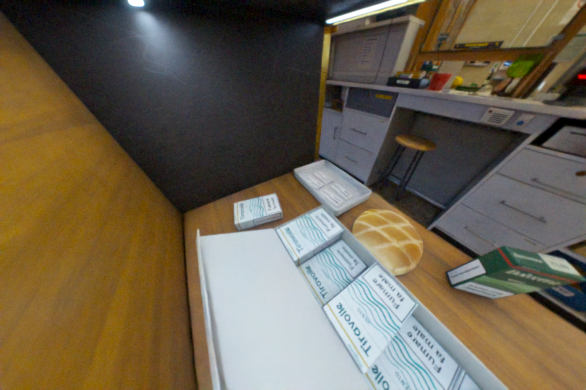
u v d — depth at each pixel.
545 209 0.682
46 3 0.104
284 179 0.370
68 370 0.062
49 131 0.099
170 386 0.103
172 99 0.181
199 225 0.263
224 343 0.086
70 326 0.069
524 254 0.130
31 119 0.090
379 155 1.417
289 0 0.157
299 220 0.217
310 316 0.124
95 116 0.152
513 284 0.143
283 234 0.199
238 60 0.196
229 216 0.280
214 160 0.260
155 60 0.154
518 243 0.804
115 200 0.135
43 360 0.056
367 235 0.214
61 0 0.106
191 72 0.177
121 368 0.081
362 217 0.244
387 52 1.063
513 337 0.146
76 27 0.116
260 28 0.188
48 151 0.093
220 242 0.146
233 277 0.123
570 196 0.610
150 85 0.163
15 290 0.058
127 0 0.121
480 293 0.173
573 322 0.754
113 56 0.136
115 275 0.104
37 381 0.053
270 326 0.105
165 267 0.165
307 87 0.278
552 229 0.684
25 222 0.069
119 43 0.134
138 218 0.156
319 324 0.121
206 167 0.259
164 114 0.185
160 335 0.117
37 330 0.059
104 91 0.146
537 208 0.702
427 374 0.116
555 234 0.682
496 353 0.138
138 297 0.114
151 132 0.188
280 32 0.203
